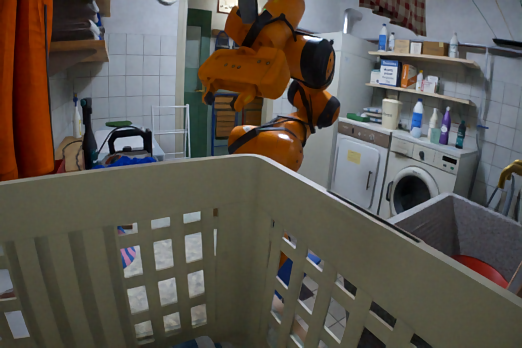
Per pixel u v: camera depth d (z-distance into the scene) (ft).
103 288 0.836
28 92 1.581
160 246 1.847
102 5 4.604
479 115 5.714
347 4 9.502
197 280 1.577
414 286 0.535
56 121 4.258
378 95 8.890
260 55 1.575
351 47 7.902
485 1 5.180
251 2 1.499
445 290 0.471
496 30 5.097
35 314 0.693
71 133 5.947
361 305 0.660
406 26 2.375
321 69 1.859
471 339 0.409
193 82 11.779
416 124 6.504
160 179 0.900
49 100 1.835
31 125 1.633
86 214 0.770
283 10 1.710
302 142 3.058
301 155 2.453
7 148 1.366
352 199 7.909
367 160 7.304
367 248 0.651
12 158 1.444
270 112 9.351
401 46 7.259
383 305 0.603
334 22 9.882
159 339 0.997
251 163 1.088
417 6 2.454
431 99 7.175
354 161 7.723
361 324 0.657
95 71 6.022
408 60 7.680
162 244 1.873
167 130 6.944
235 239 1.125
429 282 0.504
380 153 7.016
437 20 6.577
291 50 1.905
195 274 1.626
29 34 1.512
